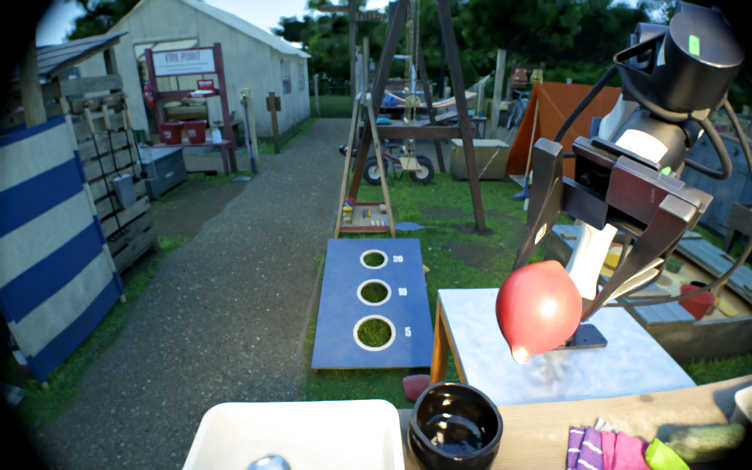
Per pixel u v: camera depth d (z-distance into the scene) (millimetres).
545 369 673
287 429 492
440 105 6141
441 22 2357
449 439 484
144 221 2432
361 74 6827
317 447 482
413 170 3072
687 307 1587
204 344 1745
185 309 2001
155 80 4157
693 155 3178
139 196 2412
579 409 538
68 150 1586
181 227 3065
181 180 4200
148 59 4010
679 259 2239
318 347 1627
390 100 4077
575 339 722
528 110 3995
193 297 2111
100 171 1969
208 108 6194
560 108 3683
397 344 1645
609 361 686
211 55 4054
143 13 5425
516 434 503
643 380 635
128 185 2160
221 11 7399
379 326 1894
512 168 4720
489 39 25255
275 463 448
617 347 722
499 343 742
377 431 500
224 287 2209
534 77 9545
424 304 1821
